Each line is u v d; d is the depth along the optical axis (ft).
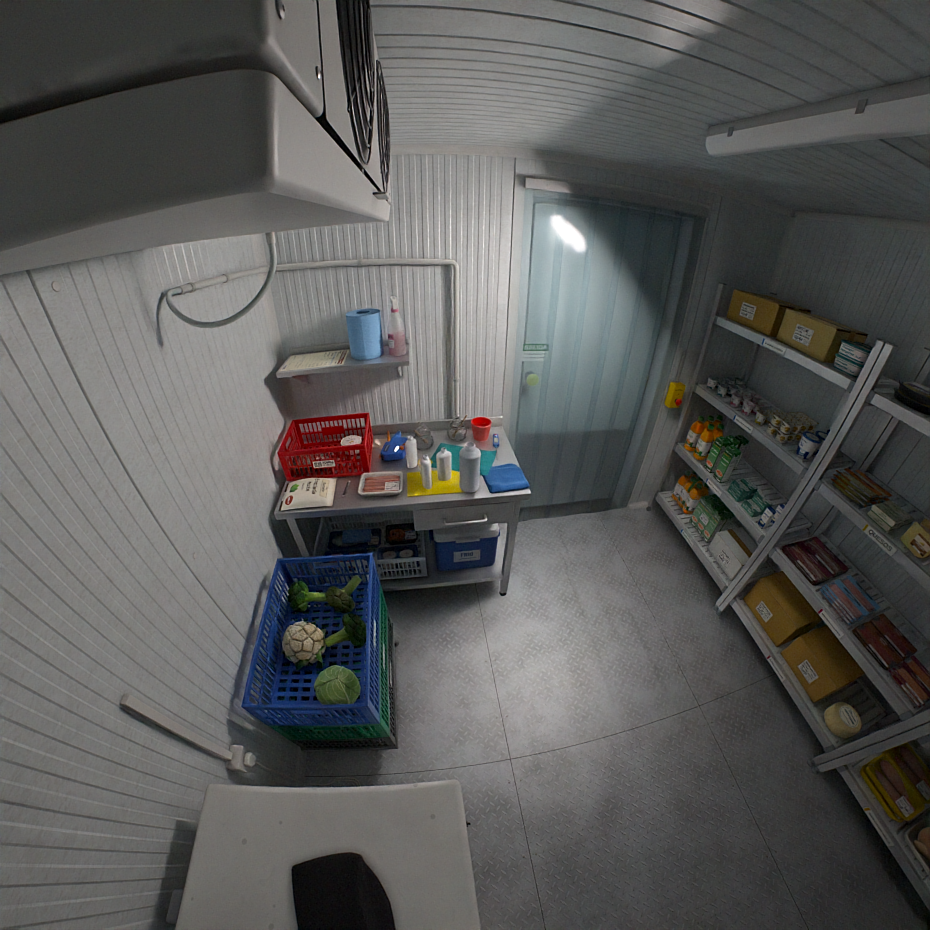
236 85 0.276
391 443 5.841
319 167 0.552
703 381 6.859
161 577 2.395
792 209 4.675
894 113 1.035
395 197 4.349
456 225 4.695
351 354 5.144
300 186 0.481
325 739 3.682
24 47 0.188
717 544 6.442
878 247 3.585
